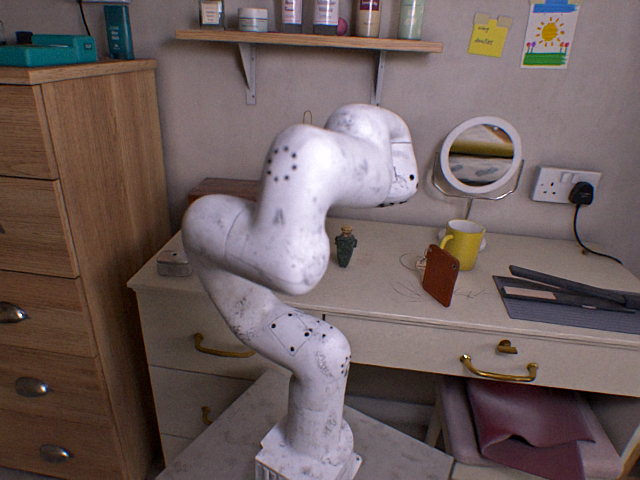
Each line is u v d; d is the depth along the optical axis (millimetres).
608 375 785
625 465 1104
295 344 540
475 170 989
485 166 982
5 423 1100
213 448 697
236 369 908
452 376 1060
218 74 1075
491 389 958
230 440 713
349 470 647
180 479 645
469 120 943
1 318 892
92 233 889
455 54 981
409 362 835
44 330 926
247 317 562
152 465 1292
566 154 1041
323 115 1084
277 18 1000
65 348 941
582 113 996
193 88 1099
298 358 537
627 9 893
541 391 997
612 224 1100
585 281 922
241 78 1072
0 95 700
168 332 889
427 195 1137
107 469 1122
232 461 678
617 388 795
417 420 1475
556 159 1050
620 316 796
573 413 946
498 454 854
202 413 962
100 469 1126
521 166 975
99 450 1089
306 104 1078
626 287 905
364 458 694
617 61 938
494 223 1144
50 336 931
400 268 937
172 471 656
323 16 868
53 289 870
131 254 1057
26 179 765
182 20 1030
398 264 954
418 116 1052
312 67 1037
